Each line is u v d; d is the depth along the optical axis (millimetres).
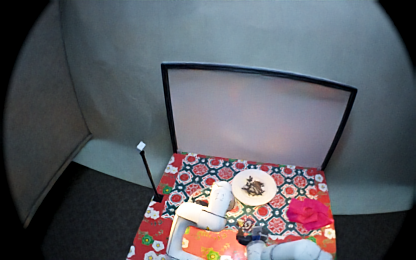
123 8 960
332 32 802
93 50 1197
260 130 1212
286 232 933
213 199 620
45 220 1537
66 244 1385
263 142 1265
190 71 1056
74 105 1528
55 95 1251
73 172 2252
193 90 1129
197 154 1446
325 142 1159
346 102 951
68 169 2285
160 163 1818
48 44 999
